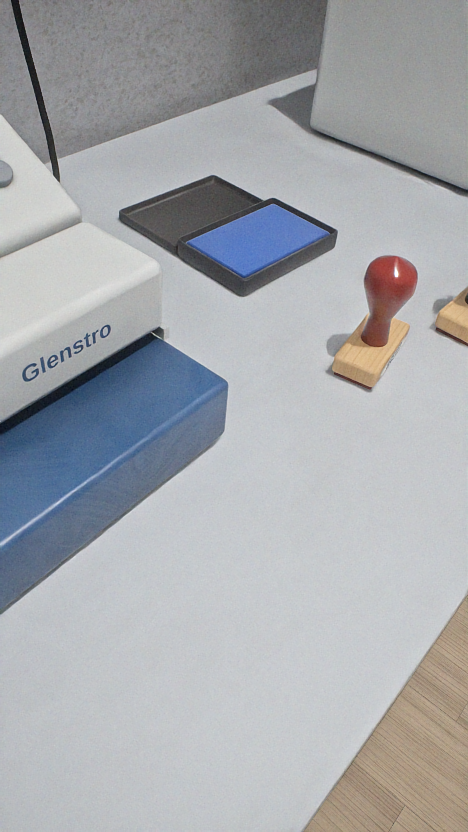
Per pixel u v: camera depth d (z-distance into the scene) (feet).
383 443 1.243
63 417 1.032
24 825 0.762
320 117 2.192
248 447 1.212
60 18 1.818
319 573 1.034
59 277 1.017
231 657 0.927
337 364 1.340
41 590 0.980
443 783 3.530
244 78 2.539
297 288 1.588
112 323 1.047
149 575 1.011
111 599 0.978
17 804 0.777
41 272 1.024
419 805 3.445
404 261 1.241
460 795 3.491
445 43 1.806
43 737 0.834
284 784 0.814
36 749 0.823
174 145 2.122
